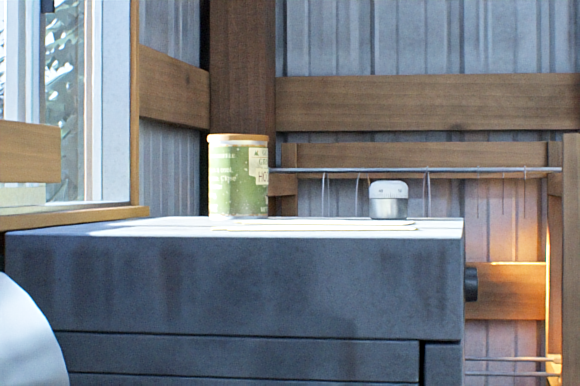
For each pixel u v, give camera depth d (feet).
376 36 8.799
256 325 4.031
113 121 6.174
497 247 8.657
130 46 6.180
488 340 8.679
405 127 8.644
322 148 8.687
